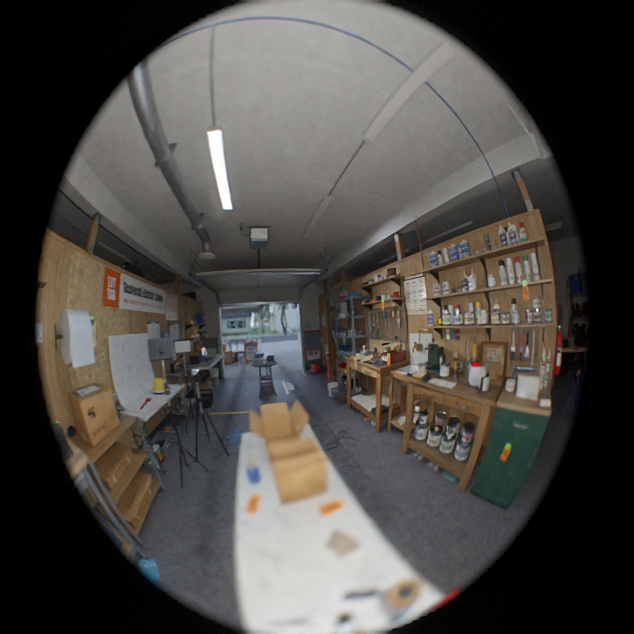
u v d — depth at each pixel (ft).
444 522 1.828
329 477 2.517
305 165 4.833
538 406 0.949
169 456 4.578
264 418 3.867
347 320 13.925
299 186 5.906
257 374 18.621
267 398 12.294
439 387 4.110
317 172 5.204
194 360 11.497
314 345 20.127
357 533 1.324
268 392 12.882
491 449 1.992
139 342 5.337
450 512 2.012
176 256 9.606
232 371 19.735
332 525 1.518
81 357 1.228
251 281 13.495
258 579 0.614
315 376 17.216
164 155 2.252
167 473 3.632
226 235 8.805
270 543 1.199
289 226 9.002
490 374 3.323
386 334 9.316
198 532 1.986
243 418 9.213
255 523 1.500
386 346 9.444
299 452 2.389
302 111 2.808
